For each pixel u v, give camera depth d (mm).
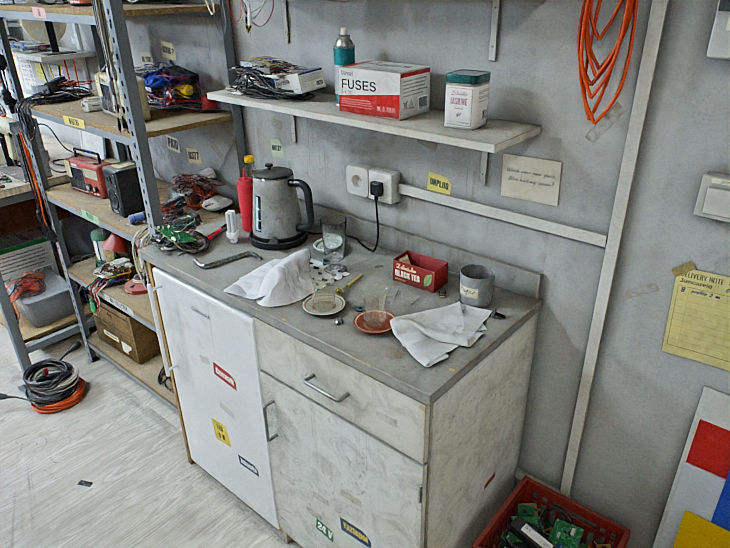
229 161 2160
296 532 1769
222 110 2047
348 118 1410
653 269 1273
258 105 1610
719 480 1315
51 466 2201
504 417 1530
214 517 1984
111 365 2770
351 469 1437
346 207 1838
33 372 2541
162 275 1771
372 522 1461
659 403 1377
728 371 1246
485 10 1311
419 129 1299
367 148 1691
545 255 1435
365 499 1444
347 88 1433
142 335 2518
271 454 1691
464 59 1389
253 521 1968
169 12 1712
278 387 1527
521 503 1673
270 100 1624
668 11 1082
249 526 1950
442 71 1439
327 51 1659
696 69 1086
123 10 1607
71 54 2421
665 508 1431
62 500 2057
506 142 1210
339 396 1357
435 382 1183
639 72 1135
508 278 1507
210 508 2018
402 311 1434
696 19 1058
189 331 1785
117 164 2121
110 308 2524
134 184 2104
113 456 2243
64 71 2773
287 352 1436
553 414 1595
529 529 1531
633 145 1191
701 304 1230
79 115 2004
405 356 1265
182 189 2217
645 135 1186
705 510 1356
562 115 1282
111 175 2060
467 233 1566
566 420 1574
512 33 1290
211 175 2205
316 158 1847
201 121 1898
